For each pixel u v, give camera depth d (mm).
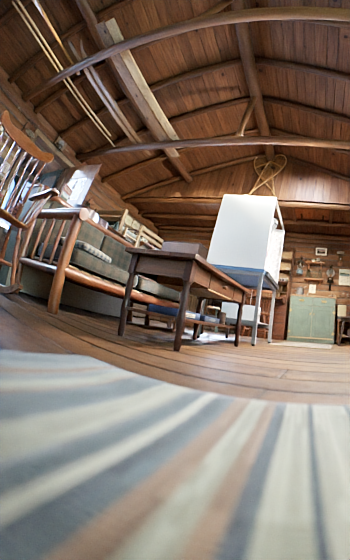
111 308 1841
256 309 2041
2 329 189
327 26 1962
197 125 3204
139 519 56
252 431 261
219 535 71
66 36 954
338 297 4846
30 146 724
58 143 1909
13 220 499
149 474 108
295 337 4143
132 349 650
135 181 3612
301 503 126
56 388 152
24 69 814
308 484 156
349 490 149
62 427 95
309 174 4237
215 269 1216
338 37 2056
